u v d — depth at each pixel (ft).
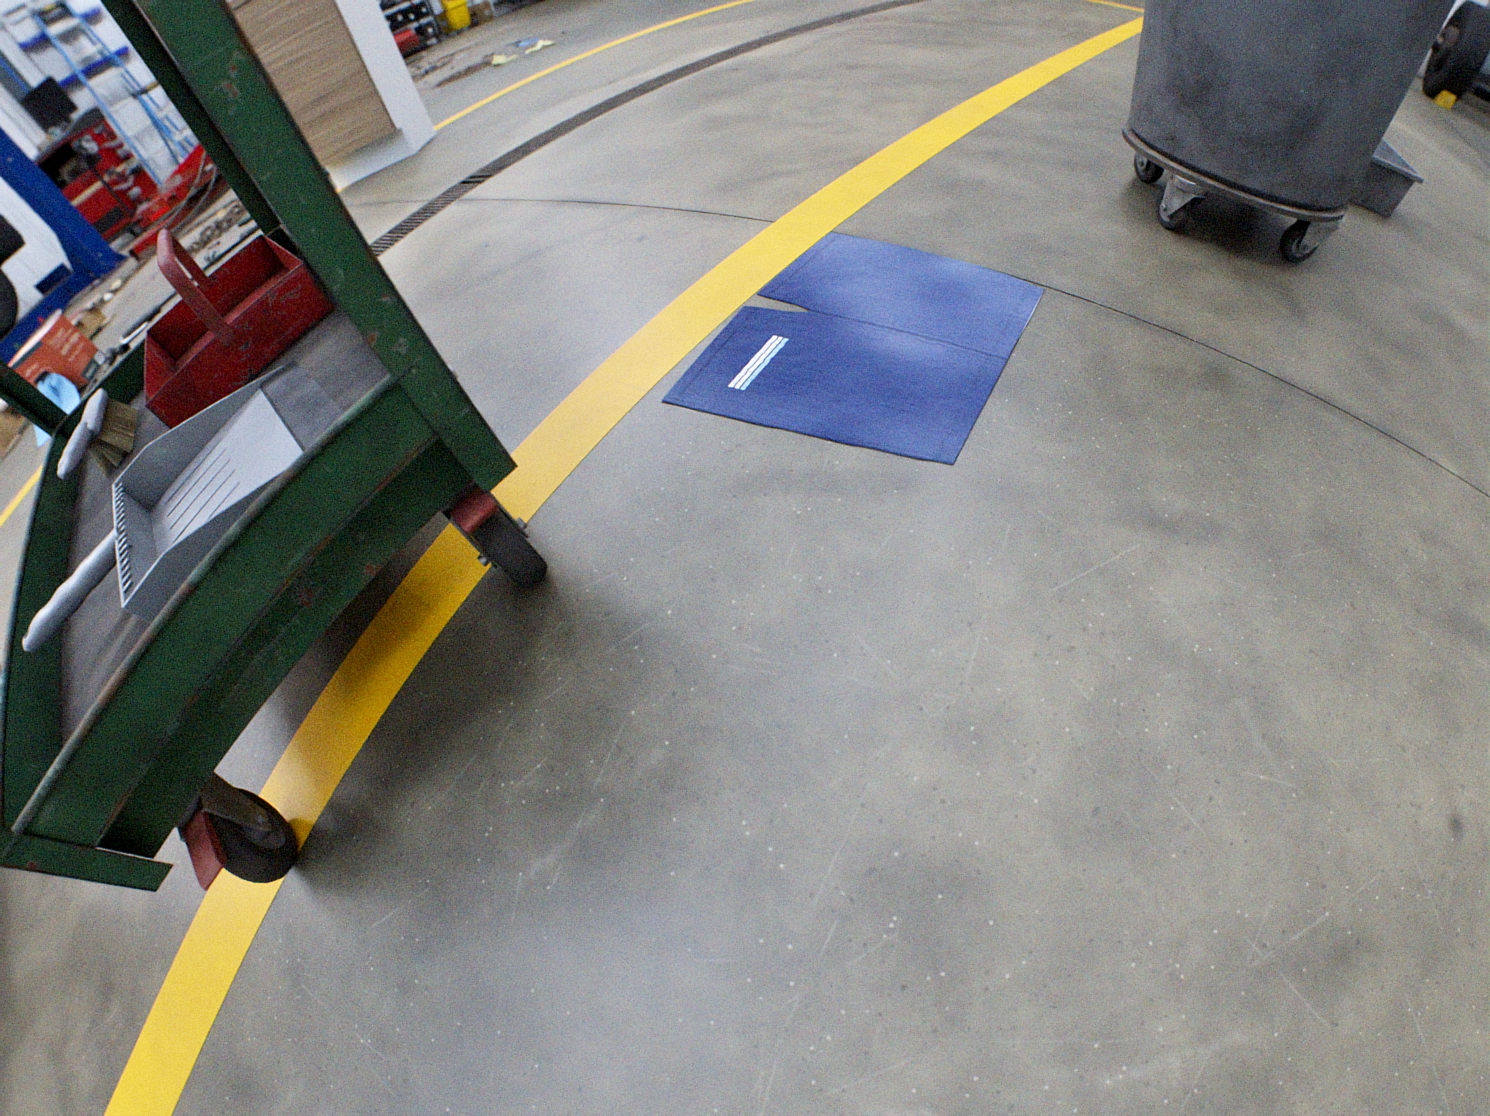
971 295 2.207
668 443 1.884
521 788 1.368
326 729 1.438
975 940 1.196
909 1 6.709
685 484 1.796
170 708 0.751
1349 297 2.369
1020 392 1.944
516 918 1.217
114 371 1.363
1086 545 1.649
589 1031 1.102
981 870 1.267
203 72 0.345
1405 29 1.184
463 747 1.418
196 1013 0.985
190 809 0.939
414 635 1.582
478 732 1.438
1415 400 1.998
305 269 1.280
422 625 1.597
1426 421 1.937
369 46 3.321
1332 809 1.268
